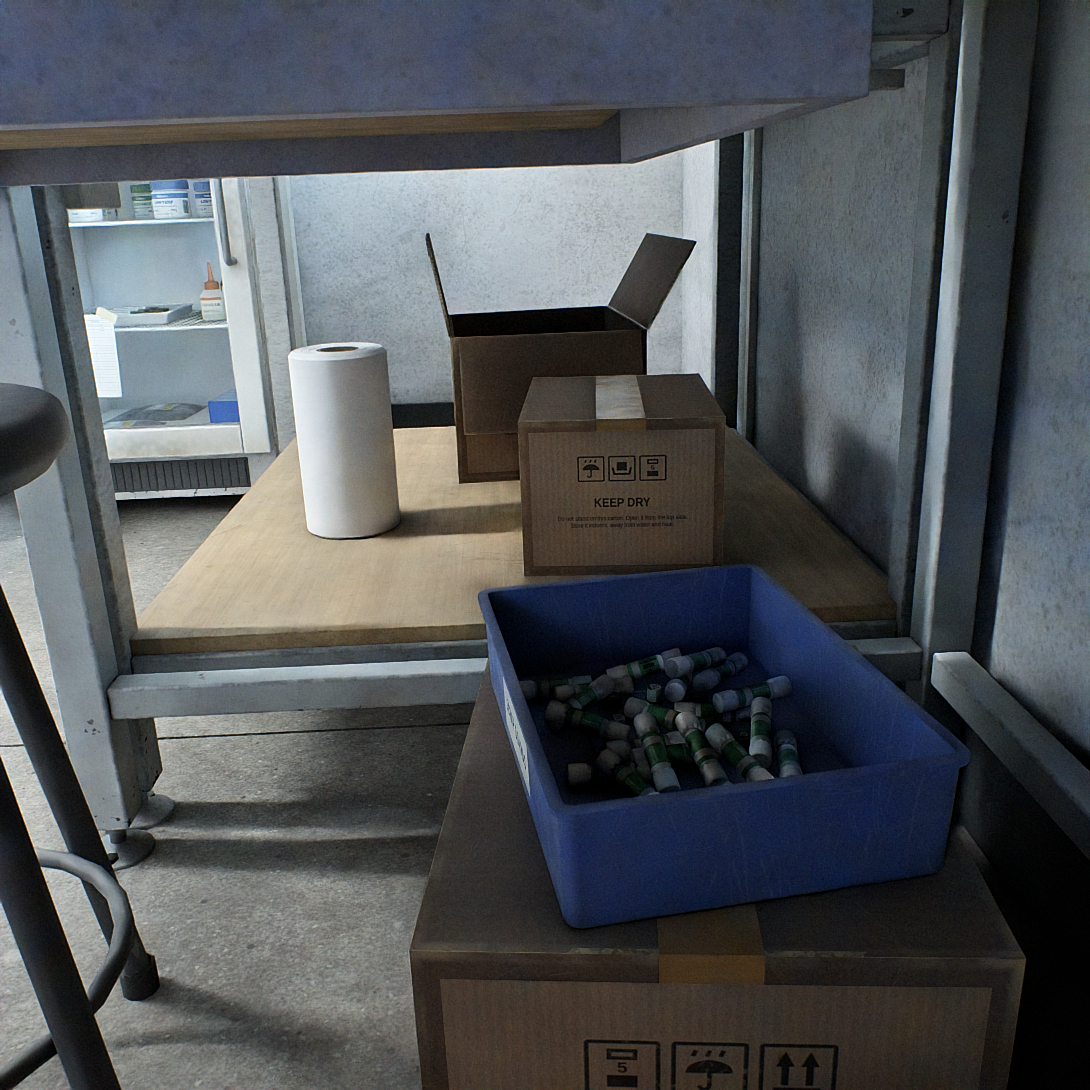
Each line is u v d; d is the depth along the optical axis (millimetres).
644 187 2234
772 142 1495
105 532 876
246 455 1945
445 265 2269
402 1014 729
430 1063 495
